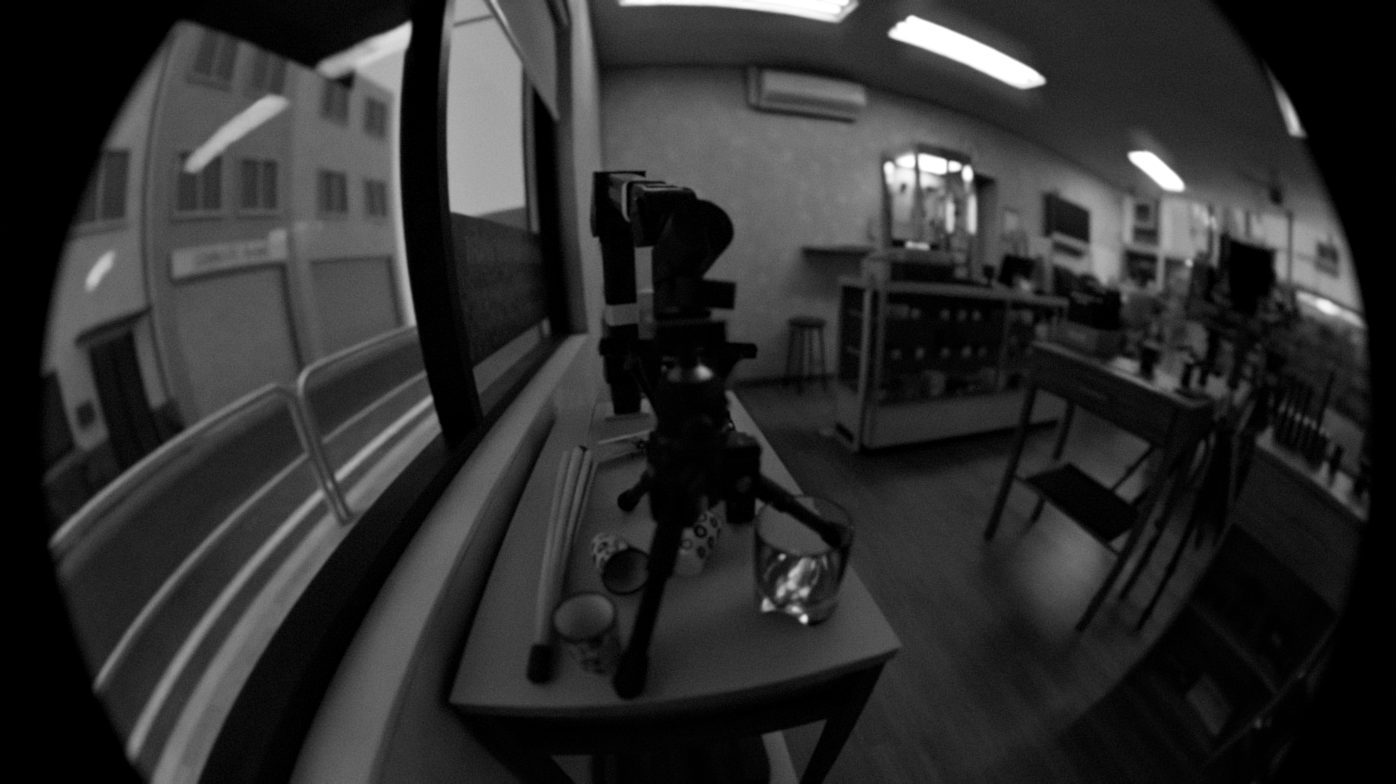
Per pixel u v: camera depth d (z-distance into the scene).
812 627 0.320
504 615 0.336
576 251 1.395
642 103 2.285
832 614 0.332
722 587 0.374
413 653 0.239
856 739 0.754
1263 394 0.678
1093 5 0.556
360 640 0.237
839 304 2.131
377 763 0.148
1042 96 1.717
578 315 1.493
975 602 1.089
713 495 0.333
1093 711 0.596
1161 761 0.339
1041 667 0.794
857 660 0.283
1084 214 2.937
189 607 0.834
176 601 0.812
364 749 0.151
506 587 0.372
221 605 0.955
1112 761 0.437
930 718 0.762
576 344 1.326
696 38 1.814
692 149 2.484
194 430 0.677
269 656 0.166
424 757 0.198
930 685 0.854
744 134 2.481
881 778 0.644
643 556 0.373
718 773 0.545
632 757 0.575
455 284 0.536
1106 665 0.703
